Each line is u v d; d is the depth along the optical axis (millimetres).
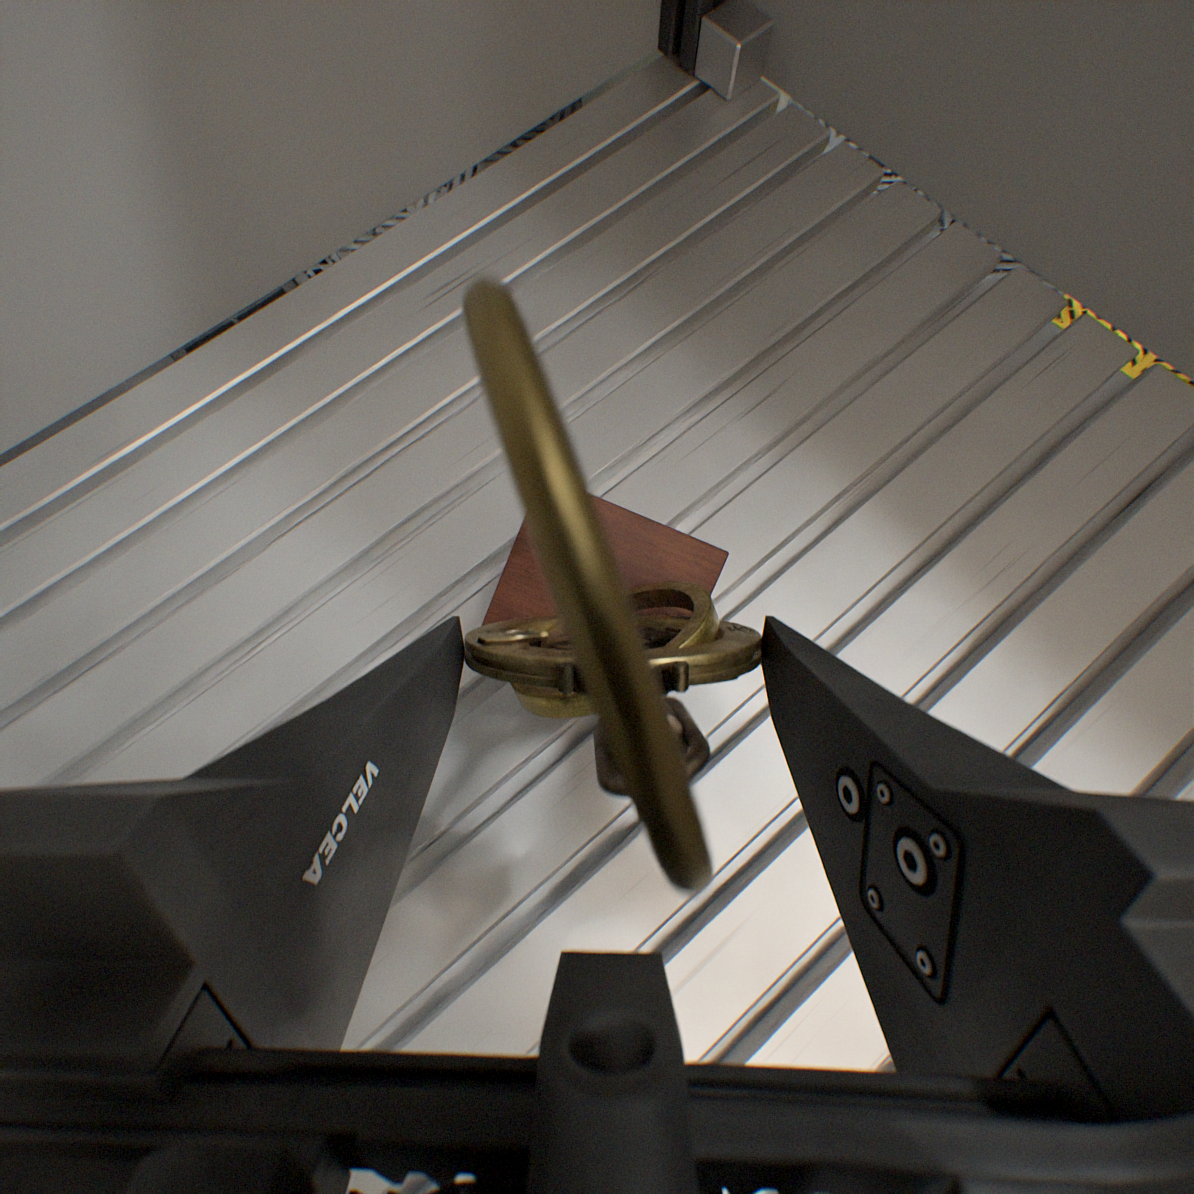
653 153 325
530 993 208
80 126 216
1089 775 224
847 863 92
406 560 258
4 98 200
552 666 102
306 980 77
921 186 308
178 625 252
